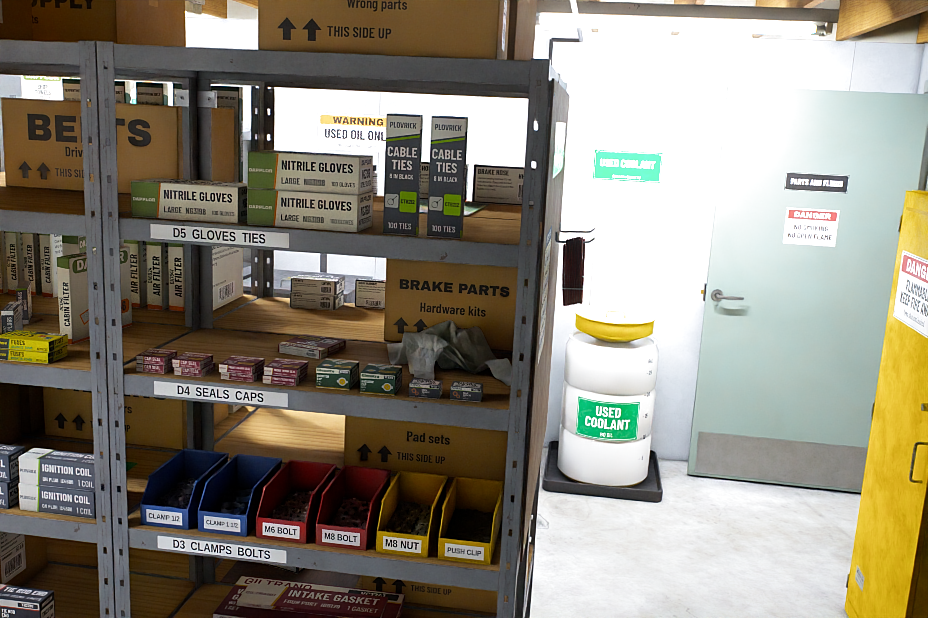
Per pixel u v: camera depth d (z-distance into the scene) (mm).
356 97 4880
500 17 1761
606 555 3855
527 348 1781
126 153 2326
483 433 2334
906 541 2916
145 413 2465
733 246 4516
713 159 4670
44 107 2338
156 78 2722
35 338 1986
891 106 4271
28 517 2030
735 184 4456
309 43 1765
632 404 4433
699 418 4713
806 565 3855
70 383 1948
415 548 1929
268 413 2803
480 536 1984
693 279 4805
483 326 2278
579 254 2224
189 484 2183
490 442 2336
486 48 1735
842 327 4505
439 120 1748
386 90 2628
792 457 4671
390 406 1850
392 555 1934
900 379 3085
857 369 4532
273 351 2166
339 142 4939
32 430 2535
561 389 5030
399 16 1739
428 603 2452
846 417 4587
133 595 2428
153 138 2306
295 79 2198
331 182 1805
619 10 3505
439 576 1909
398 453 2379
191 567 2512
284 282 4562
